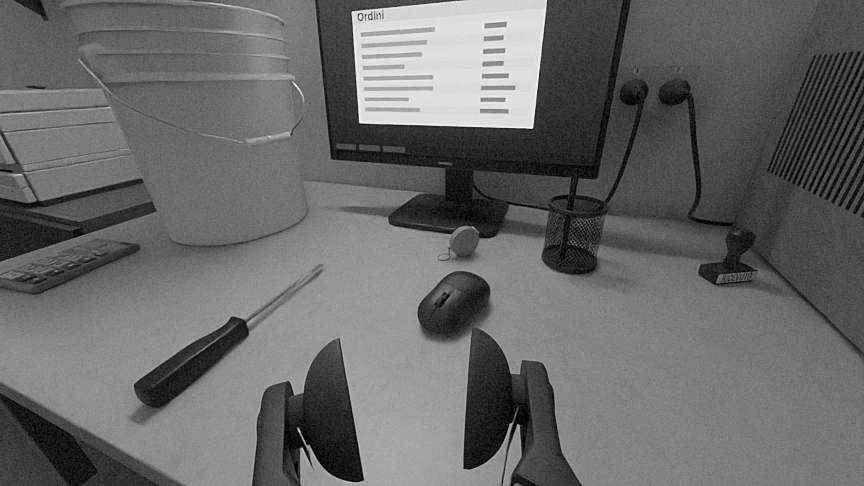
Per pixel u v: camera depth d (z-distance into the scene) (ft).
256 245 1.967
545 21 1.671
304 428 0.301
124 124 1.692
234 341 1.212
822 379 1.042
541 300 1.436
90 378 1.092
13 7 3.845
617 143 2.219
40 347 1.226
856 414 0.934
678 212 2.252
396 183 2.949
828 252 1.276
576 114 1.758
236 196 1.880
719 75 1.904
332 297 1.481
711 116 1.989
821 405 0.961
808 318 1.303
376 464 0.833
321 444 0.280
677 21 1.878
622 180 2.296
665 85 1.819
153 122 1.634
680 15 1.863
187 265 1.763
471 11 1.774
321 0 2.044
